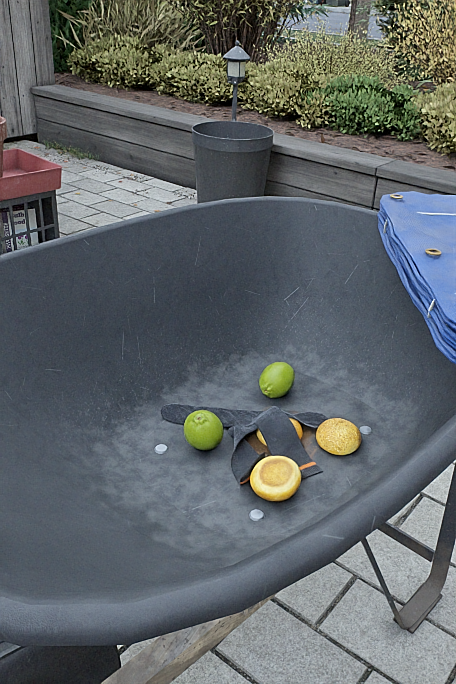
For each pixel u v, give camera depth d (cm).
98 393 104.7
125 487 94.0
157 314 114.3
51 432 95.0
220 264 122.6
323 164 302.7
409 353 116.0
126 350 109.4
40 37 406.2
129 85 441.9
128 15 512.6
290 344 127.8
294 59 420.5
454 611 128.1
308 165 308.0
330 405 115.7
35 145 420.1
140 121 365.8
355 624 124.5
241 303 125.5
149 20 497.4
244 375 122.7
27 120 419.4
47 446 92.3
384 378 118.2
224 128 314.9
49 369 98.9
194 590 46.4
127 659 115.8
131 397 109.3
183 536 86.4
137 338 111.1
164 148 361.9
